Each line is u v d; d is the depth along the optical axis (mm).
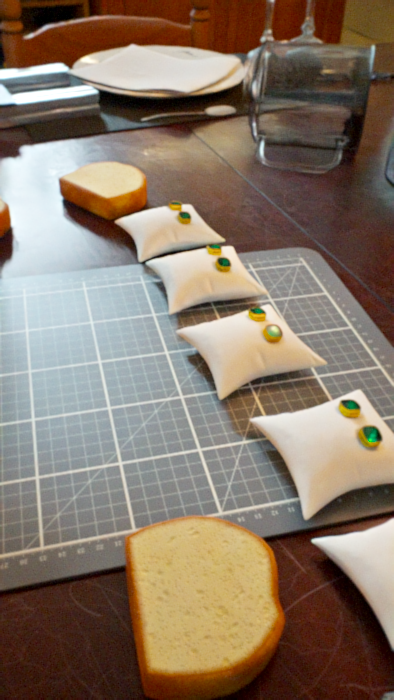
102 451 397
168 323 504
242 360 434
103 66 993
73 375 452
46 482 377
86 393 438
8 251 592
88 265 576
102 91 967
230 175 739
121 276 556
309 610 320
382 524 362
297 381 453
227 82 946
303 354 445
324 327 504
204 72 975
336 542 334
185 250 601
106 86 920
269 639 285
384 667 299
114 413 423
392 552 317
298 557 344
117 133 837
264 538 352
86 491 372
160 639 283
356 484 363
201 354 458
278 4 3063
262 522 358
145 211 610
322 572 337
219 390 427
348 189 716
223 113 891
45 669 295
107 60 1016
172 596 298
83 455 394
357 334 498
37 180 716
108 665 297
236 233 629
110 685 290
